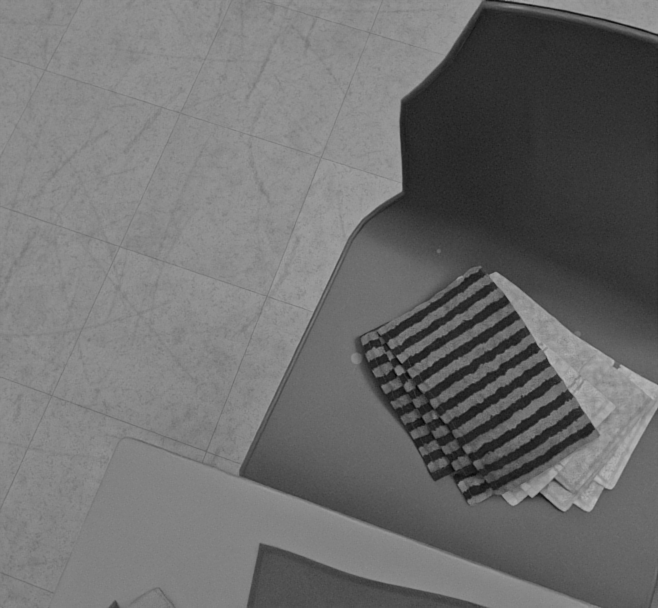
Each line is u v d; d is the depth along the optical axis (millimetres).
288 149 1430
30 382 1308
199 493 552
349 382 843
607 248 830
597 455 801
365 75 1474
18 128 1445
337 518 546
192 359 1318
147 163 1423
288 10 1516
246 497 551
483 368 798
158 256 1372
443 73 668
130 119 1449
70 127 1445
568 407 783
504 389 792
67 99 1462
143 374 1311
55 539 1236
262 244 1377
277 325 1335
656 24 1503
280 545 541
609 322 863
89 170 1420
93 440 1280
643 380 828
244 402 1297
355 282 869
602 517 799
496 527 806
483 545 801
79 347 1325
